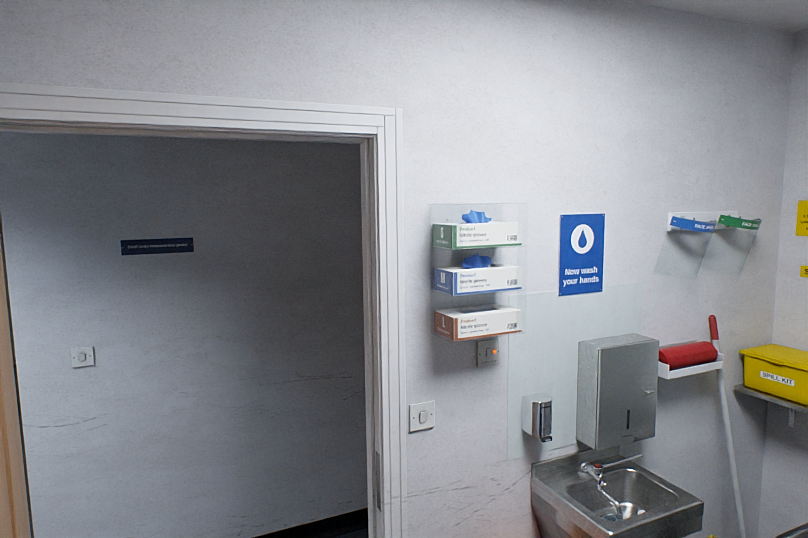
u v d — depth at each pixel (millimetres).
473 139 1612
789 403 2031
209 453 2581
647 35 1854
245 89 1330
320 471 2829
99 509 2406
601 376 1781
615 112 1831
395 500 1613
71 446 2334
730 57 2037
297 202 2630
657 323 2024
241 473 2656
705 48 1977
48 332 2254
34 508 2300
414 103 1521
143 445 2455
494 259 1689
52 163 2197
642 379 1859
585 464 1861
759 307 2270
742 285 2208
